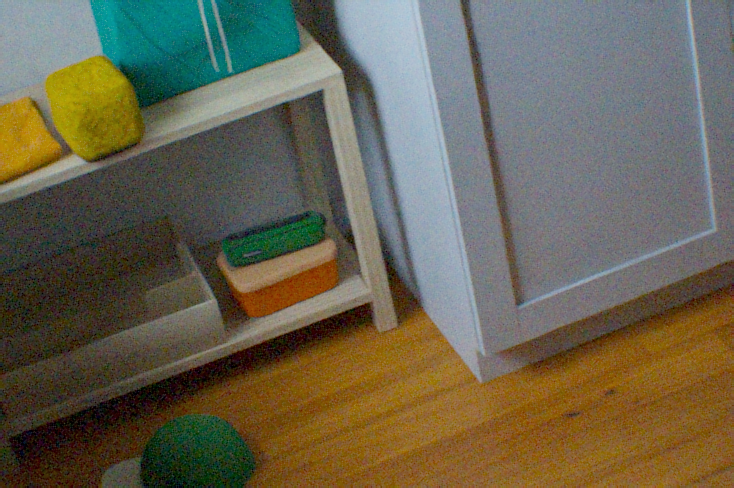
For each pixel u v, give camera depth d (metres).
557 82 2.745
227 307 3.128
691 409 2.828
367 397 3.001
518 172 2.789
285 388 3.060
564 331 2.985
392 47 2.789
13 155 2.838
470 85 2.689
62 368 2.971
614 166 2.842
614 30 2.739
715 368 2.895
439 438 2.887
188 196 3.252
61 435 3.068
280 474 2.888
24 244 3.186
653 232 2.919
